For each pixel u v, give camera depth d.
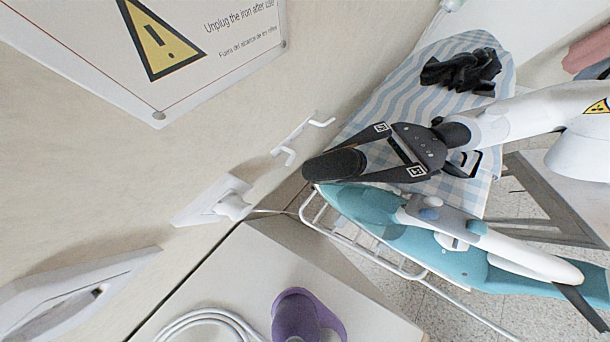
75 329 0.136
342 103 0.391
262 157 0.216
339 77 0.253
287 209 1.123
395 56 0.585
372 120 0.405
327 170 0.246
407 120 0.404
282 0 0.089
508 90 0.451
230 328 0.235
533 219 0.677
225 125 0.121
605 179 0.154
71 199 0.073
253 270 0.275
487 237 0.152
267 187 0.340
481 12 1.070
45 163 0.059
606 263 0.937
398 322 0.239
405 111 0.420
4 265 0.069
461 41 0.601
